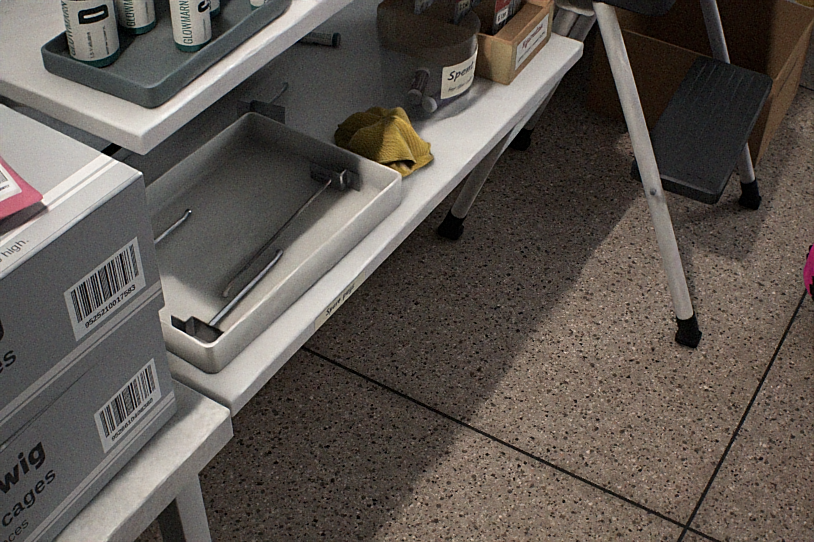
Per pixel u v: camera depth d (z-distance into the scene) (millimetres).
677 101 1451
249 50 736
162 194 950
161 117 679
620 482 1286
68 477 612
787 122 1836
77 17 685
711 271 1556
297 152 1006
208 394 808
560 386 1395
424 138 1038
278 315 859
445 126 1053
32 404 559
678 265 1383
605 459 1311
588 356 1434
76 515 634
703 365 1423
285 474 1289
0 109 602
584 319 1483
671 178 1329
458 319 1480
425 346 1443
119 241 567
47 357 555
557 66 1135
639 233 1614
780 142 1792
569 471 1297
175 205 957
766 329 1473
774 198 1682
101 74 685
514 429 1344
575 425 1349
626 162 1740
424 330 1464
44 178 557
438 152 1022
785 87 1732
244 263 904
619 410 1367
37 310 534
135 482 654
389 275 1541
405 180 991
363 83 1105
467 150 1025
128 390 635
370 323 1472
